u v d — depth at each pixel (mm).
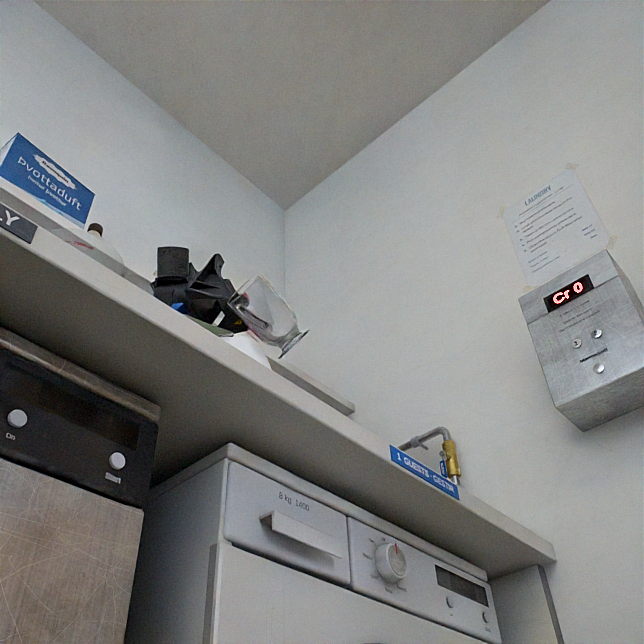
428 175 2018
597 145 1585
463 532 1042
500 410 1399
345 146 2377
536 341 1273
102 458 623
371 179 2243
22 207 1179
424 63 2157
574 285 1275
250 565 708
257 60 2122
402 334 1738
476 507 1004
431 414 1529
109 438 640
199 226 2058
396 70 2170
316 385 1629
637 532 1087
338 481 899
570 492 1201
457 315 1630
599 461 1192
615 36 1734
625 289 1193
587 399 1157
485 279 1624
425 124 2176
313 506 835
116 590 573
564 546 1160
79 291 607
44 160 1396
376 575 868
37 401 598
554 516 1200
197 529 734
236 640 646
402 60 2146
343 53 2119
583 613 1083
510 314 1512
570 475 1218
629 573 1065
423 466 932
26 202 1173
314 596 762
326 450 837
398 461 883
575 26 1875
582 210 1515
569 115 1707
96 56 2073
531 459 1290
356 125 2315
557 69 1835
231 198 2300
